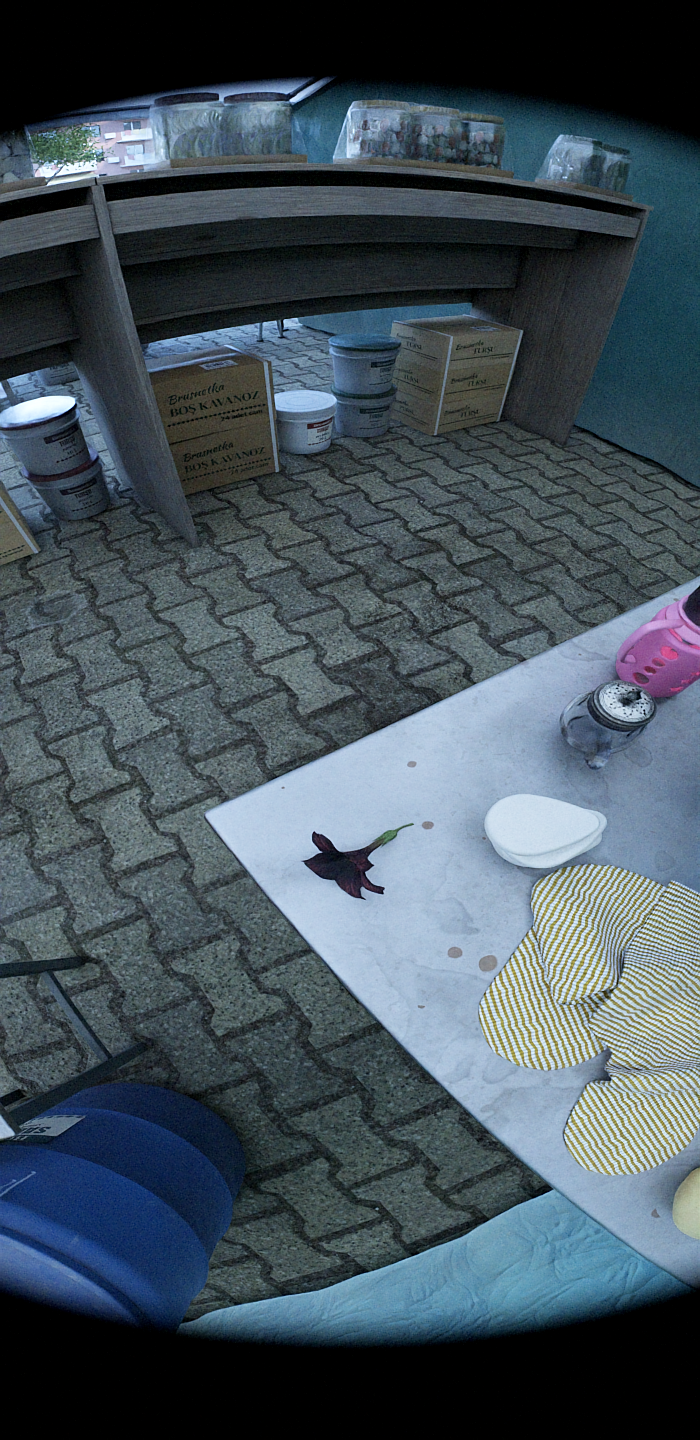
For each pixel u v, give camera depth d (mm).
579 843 316
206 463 1688
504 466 1923
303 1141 769
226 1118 792
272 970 965
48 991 917
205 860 1087
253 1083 836
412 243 1252
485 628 1448
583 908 302
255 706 1298
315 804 353
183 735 1254
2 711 1280
